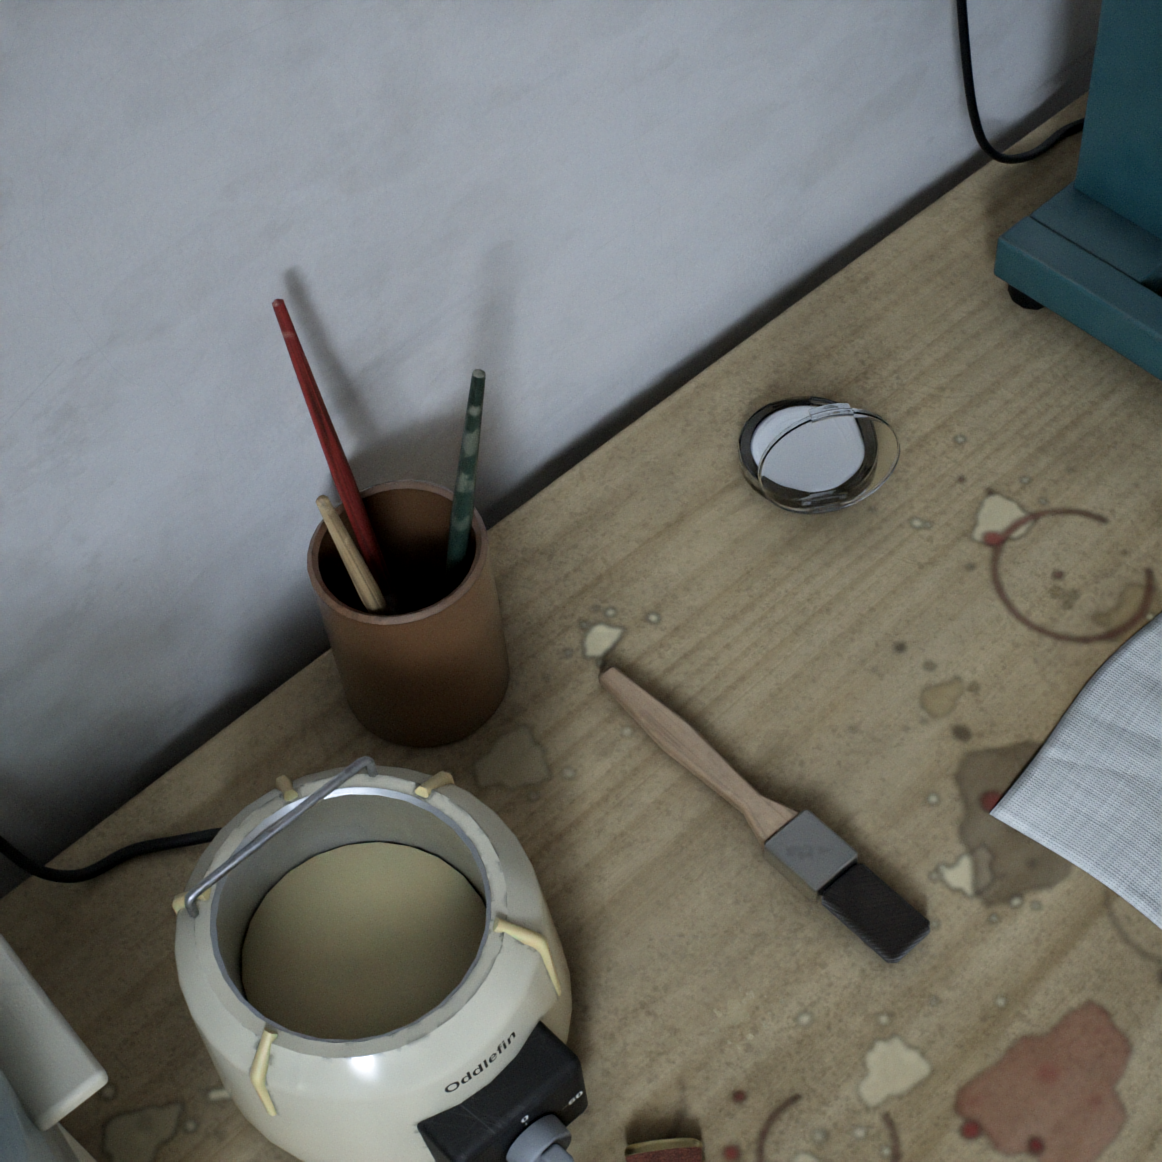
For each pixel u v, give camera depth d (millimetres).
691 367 971
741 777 757
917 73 963
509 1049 613
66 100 567
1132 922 707
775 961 709
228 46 606
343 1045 586
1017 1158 644
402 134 700
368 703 768
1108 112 893
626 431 903
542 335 852
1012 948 704
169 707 805
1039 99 1092
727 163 880
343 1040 588
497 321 820
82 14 550
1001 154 1003
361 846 681
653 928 723
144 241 632
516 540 861
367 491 755
